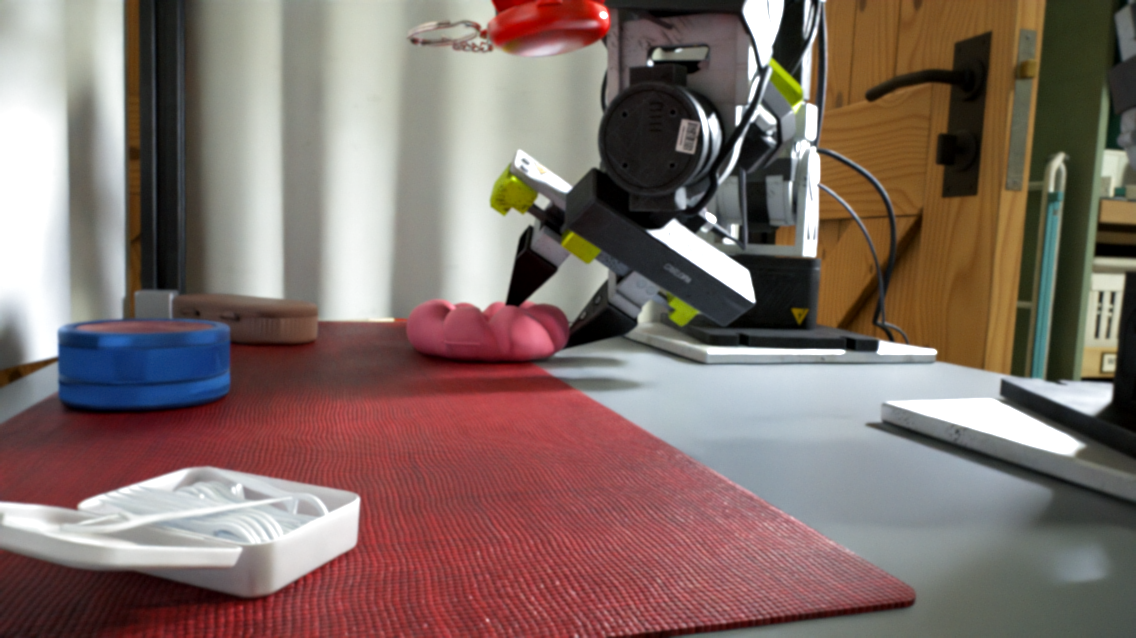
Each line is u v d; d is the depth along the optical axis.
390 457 0.263
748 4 0.386
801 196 0.594
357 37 0.710
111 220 0.585
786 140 0.448
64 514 0.167
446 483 0.237
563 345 0.515
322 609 0.154
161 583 0.162
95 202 0.561
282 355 0.480
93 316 0.566
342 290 0.725
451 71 0.736
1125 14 0.324
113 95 0.581
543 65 0.772
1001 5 0.887
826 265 1.218
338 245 0.718
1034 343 1.347
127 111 0.644
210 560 0.141
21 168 0.414
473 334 0.472
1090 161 1.350
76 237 0.534
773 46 0.579
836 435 0.332
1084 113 1.362
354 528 0.182
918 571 0.189
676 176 0.386
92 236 0.559
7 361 0.408
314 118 0.703
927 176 0.999
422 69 0.736
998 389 0.475
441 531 0.198
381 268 0.748
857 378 0.496
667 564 0.183
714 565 0.183
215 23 0.675
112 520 0.163
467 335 0.471
